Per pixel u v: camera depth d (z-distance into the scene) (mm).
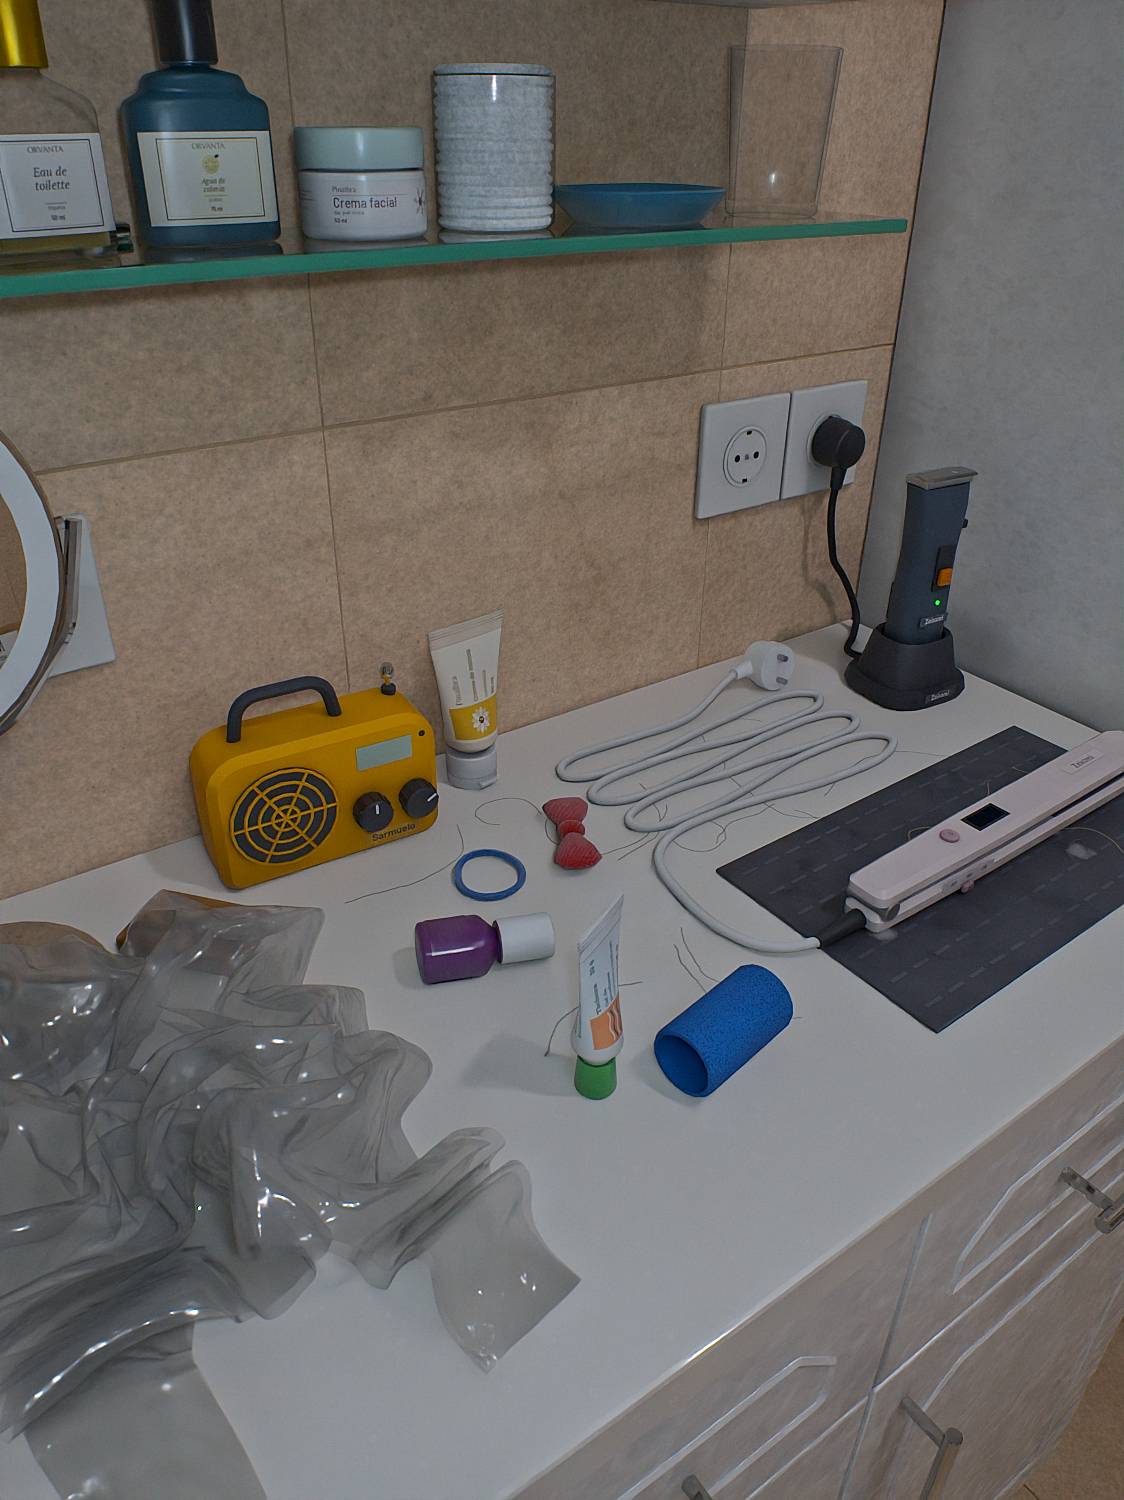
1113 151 663
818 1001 541
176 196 442
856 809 686
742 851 651
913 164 774
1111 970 561
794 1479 539
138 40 473
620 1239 425
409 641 697
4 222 403
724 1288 407
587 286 661
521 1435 360
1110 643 761
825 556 904
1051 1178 573
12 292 381
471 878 626
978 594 842
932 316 805
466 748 689
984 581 834
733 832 668
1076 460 744
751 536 841
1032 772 667
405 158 466
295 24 506
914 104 750
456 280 610
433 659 658
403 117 554
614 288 673
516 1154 460
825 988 549
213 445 572
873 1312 493
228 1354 383
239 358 559
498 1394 372
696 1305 401
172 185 439
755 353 763
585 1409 368
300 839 614
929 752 754
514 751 751
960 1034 522
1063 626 789
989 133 727
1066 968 563
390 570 666
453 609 706
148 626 592
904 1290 511
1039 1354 765
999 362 771
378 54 534
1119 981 554
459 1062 505
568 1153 461
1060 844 654
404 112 553
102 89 473
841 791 710
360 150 455
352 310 583
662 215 546
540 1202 439
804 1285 414
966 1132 471
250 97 440
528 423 679
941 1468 576
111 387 529
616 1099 486
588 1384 375
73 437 528
